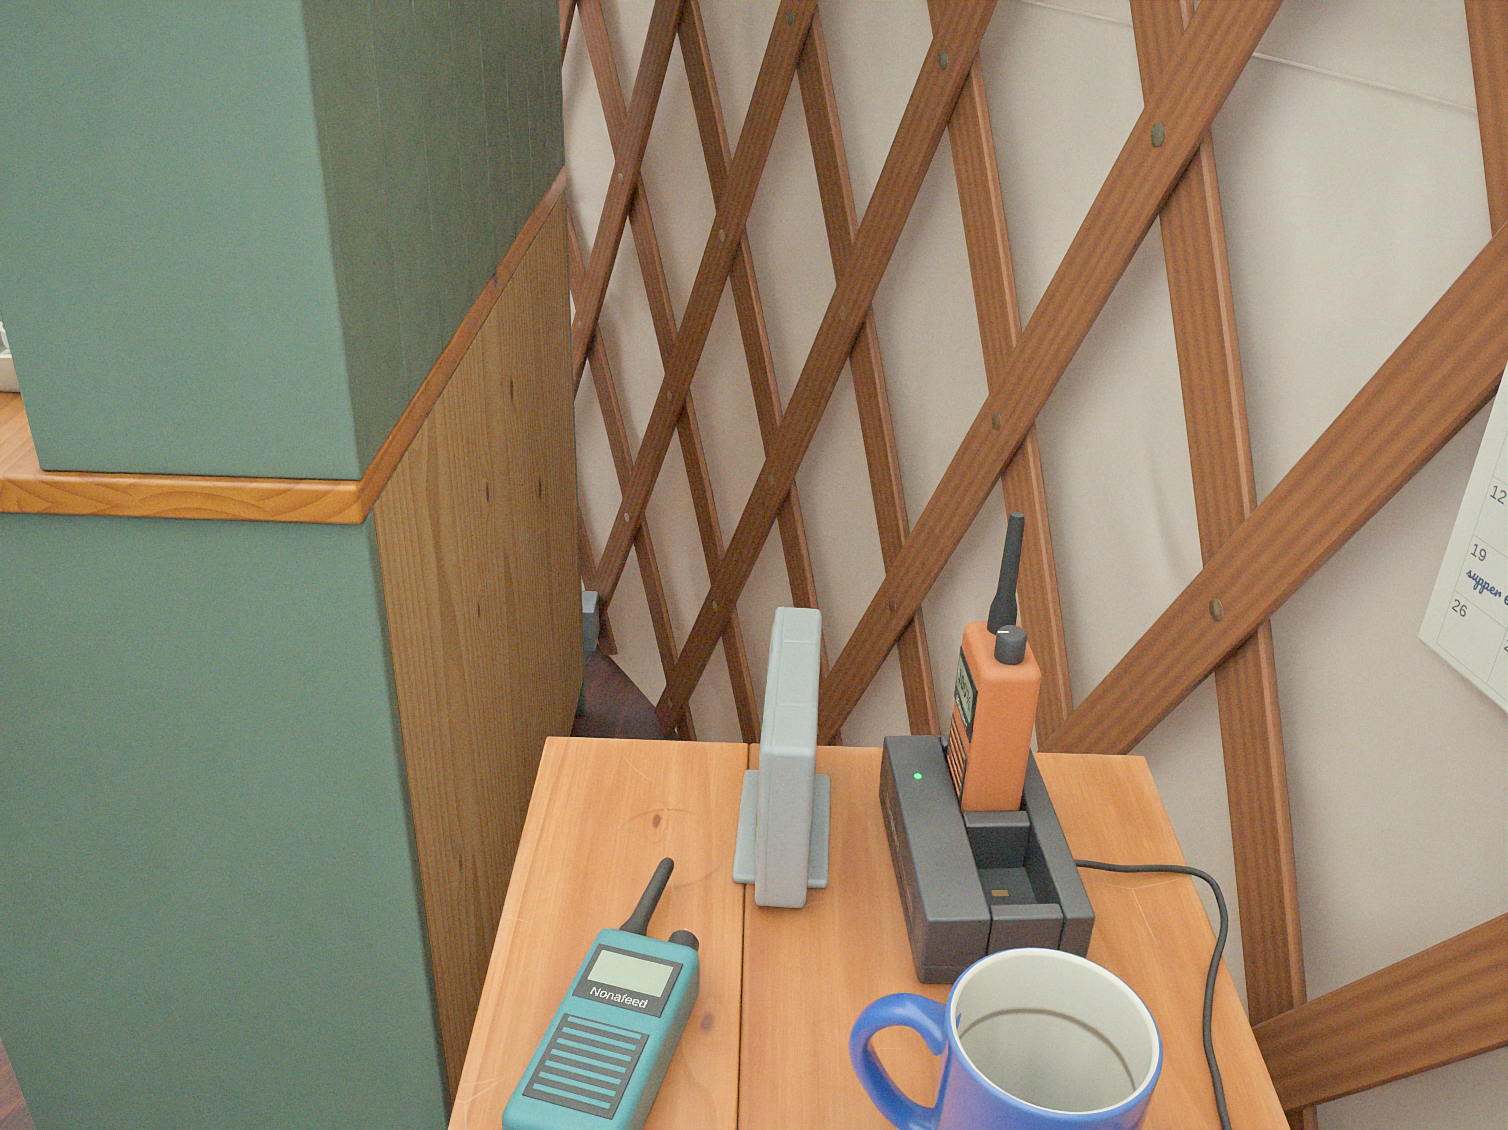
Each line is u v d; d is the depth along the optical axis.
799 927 0.644
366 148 0.872
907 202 1.162
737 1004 0.601
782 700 0.634
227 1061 1.177
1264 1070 0.575
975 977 0.499
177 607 0.937
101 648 0.955
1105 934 0.646
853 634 1.423
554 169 1.657
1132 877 0.682
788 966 0.622
